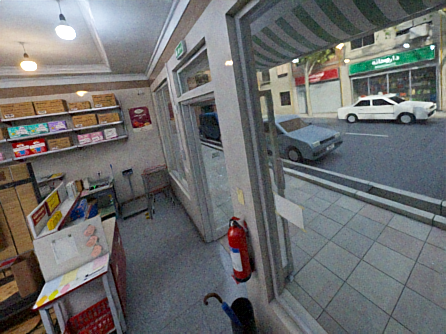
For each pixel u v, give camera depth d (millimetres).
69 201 2087
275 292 1393
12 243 1676
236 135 1295
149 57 3335
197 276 2267
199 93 1751
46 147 3403
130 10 1782
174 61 2265
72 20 2030
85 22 2110
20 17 1838
